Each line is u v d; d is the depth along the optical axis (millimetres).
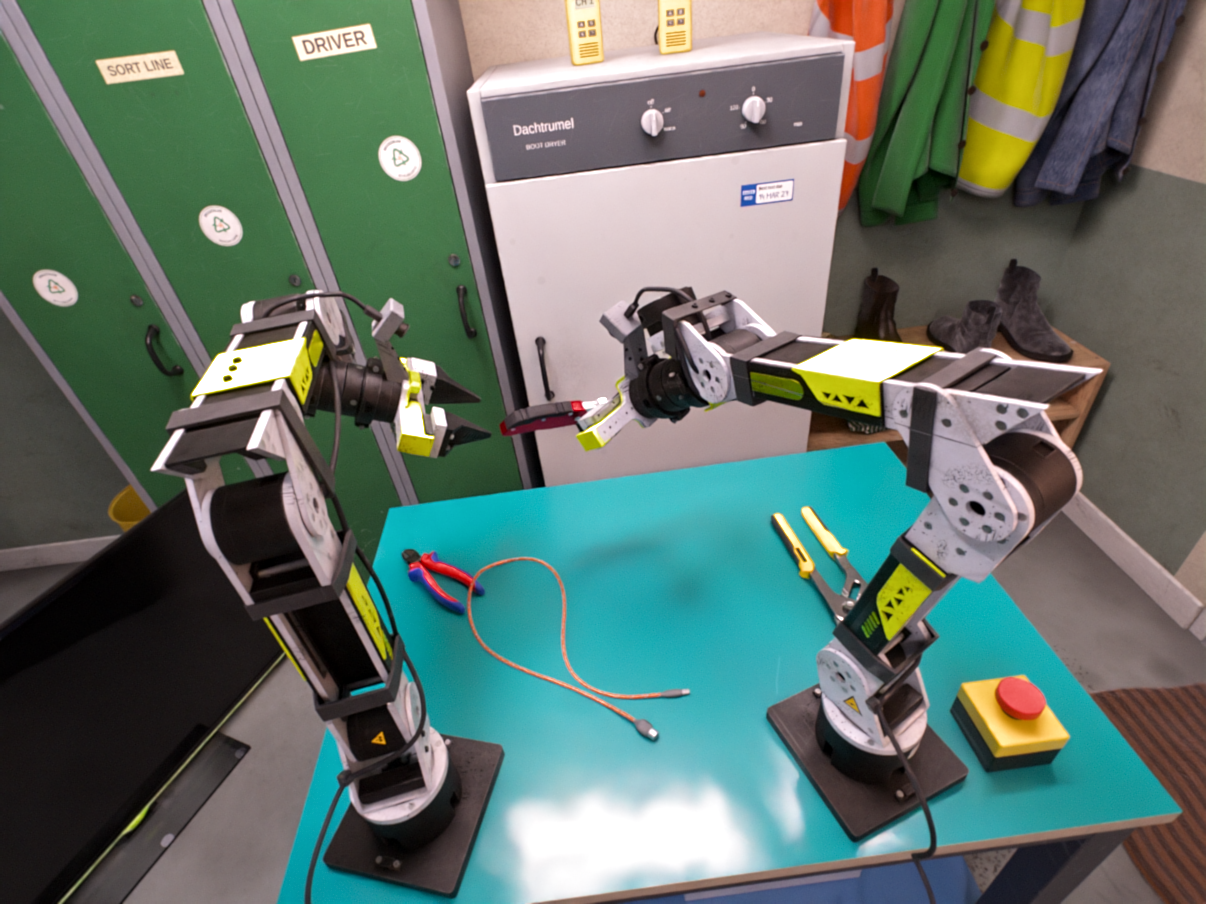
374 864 587
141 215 1047
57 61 912
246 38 915
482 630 816
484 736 696
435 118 992
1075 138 1365
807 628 767
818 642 749
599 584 859
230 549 402
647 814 612
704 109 947
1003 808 584
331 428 1329
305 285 1139
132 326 1162
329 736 716
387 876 578
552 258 1064
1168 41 1249
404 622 840
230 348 504
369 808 559
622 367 1203
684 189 1012
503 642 797
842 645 552
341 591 449
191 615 1371
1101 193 1555
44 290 1110
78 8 877
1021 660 703
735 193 1021
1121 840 626
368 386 630
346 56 934
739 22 1320
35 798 1135
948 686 687
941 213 1600
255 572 435
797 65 921
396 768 571
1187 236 1352
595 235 1046
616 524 953
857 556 852
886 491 950
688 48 1072
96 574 1176
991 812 582
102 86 934
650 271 1091
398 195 1058
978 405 349
